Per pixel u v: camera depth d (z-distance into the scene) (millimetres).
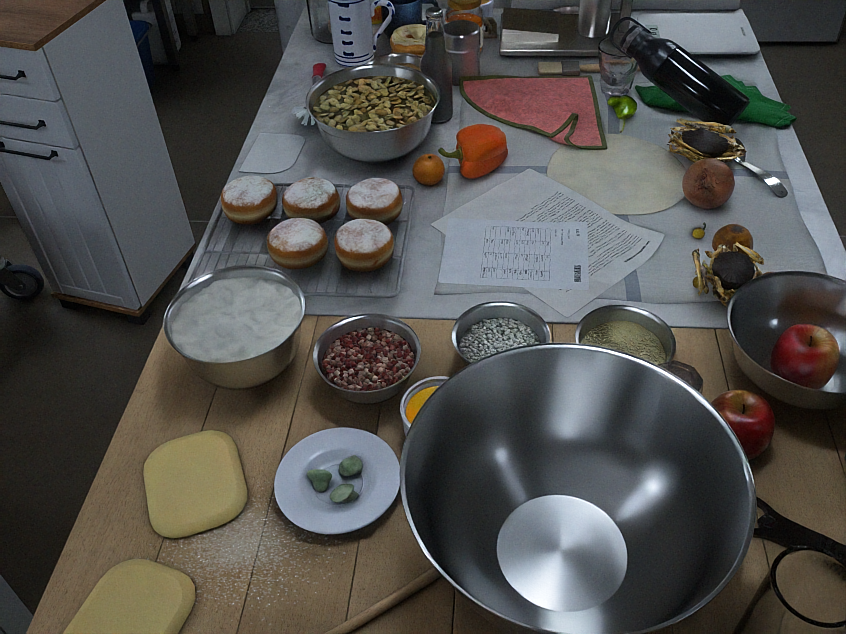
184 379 1057
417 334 1099
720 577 699
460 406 863
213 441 970
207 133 3180
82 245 2261
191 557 875
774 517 874
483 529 870
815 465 927
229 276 1061
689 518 829
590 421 909
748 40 1616
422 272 1188
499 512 889
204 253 1210
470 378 859
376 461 935
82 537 897
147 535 896
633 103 1434
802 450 943
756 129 1420
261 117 1513
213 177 2965
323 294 1135
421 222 1271
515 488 905
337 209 1245
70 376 2295
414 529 724
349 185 1316
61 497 2009
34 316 2476
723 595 822
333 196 1230
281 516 907
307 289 1171
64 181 2104
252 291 1047
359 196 1214
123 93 2133
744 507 738
